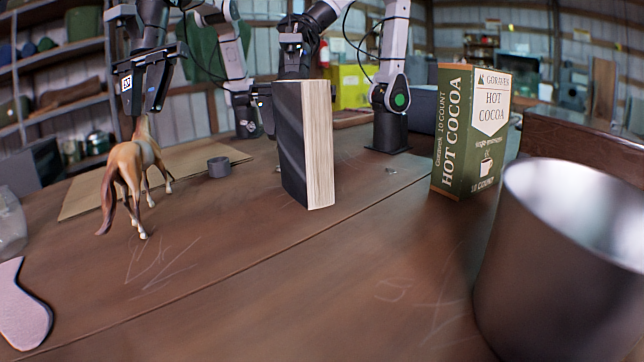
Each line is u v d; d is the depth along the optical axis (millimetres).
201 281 259
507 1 3828
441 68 360
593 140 341
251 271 276
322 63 3520
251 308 229
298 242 325
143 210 407
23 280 209
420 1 5017
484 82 338
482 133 372
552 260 114
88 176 575
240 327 208
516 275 144
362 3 3995
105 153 1893
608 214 178
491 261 182
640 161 260
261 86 450
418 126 784
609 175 175
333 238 329
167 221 373
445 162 401
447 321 200
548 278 117
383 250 302
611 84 1724
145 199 447
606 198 180
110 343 170
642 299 63
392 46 547
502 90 370
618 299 75
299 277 268
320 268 279
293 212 391
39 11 1136
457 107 356
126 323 195
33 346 129
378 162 573
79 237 322
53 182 1293
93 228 349
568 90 3190
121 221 372
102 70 2052
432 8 5152
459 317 202
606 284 81
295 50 404
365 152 640
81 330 173
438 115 392
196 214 393
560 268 108
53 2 1151
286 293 247
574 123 367
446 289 235
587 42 2869
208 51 2272
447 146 391
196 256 298
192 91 2855
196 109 2990
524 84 4124
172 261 288
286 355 183
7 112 1239
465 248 290
